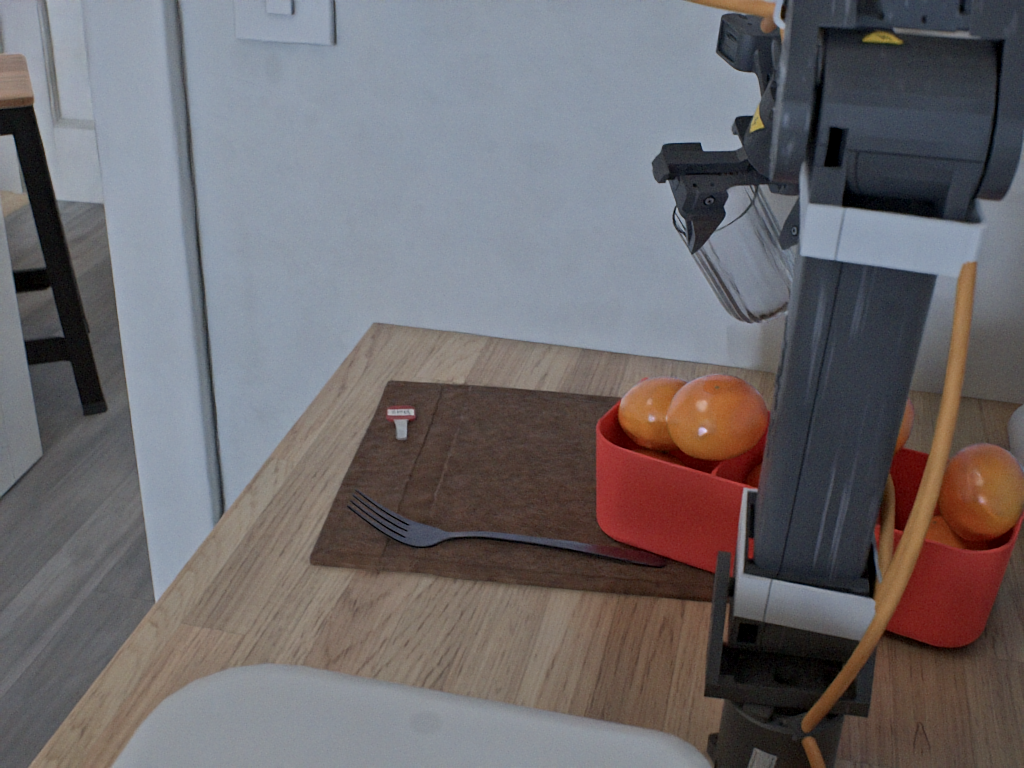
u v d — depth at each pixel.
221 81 1.079
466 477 0.913
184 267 1.146
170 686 0.715
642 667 0.740
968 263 0.459
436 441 0.957
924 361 1.047
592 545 0.831
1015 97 0.436
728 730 0.638
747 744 0.627
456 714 0.466
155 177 1.113
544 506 0.882
